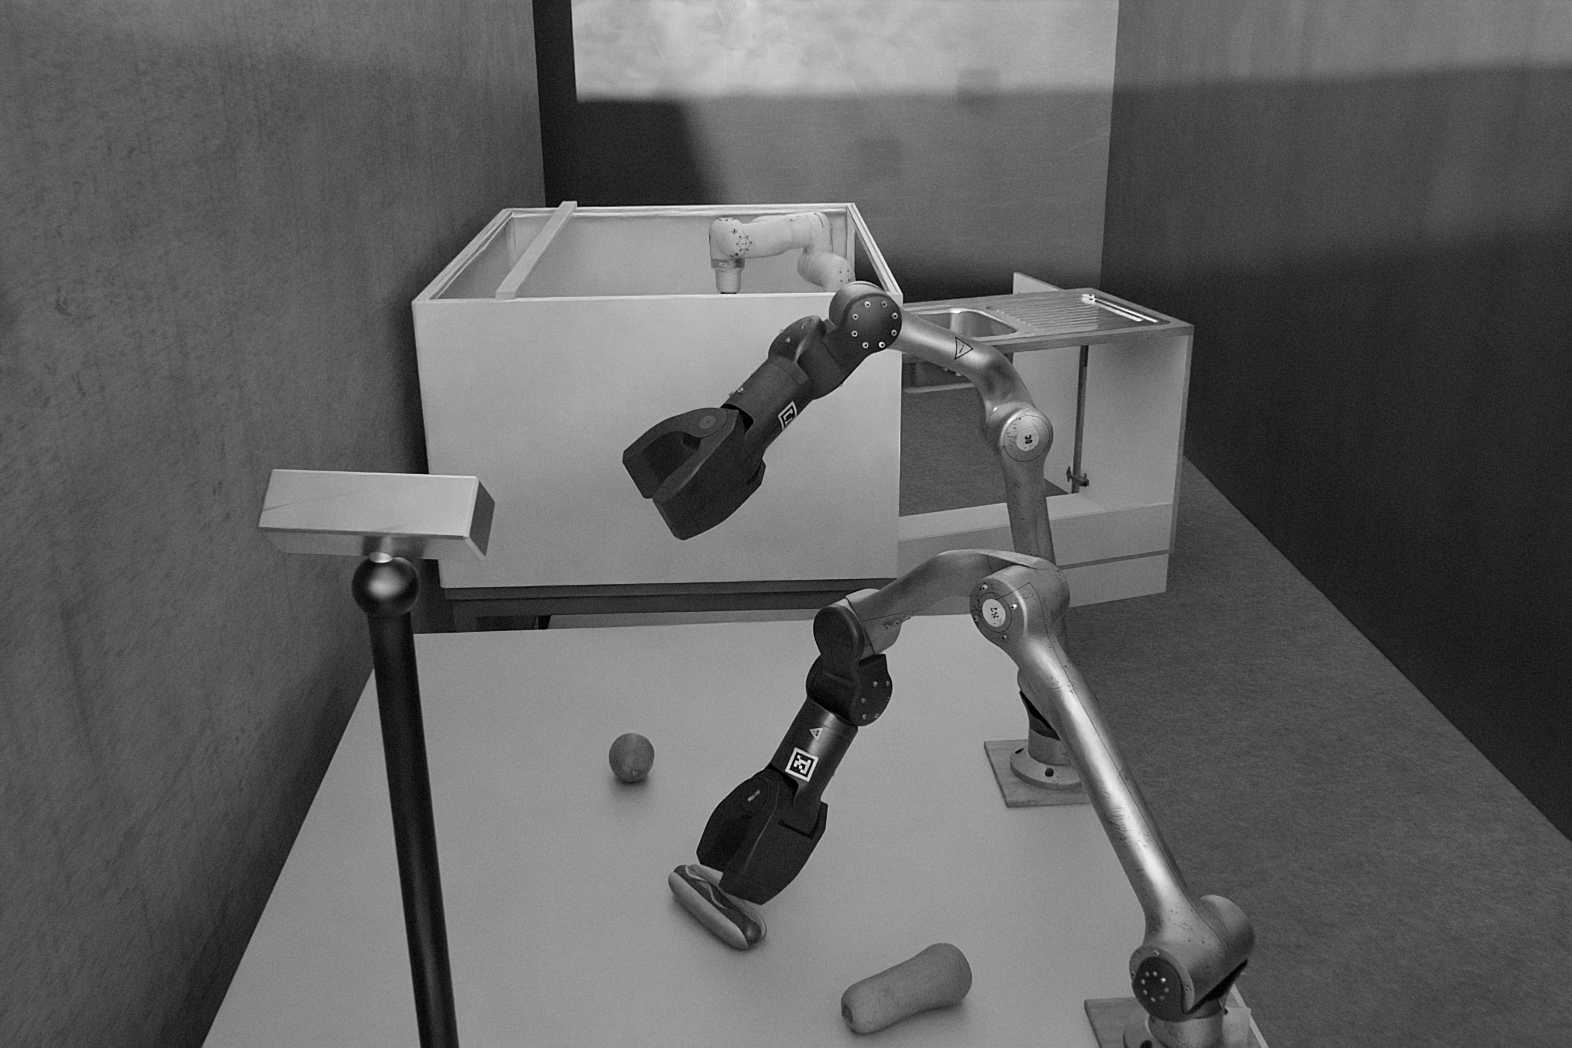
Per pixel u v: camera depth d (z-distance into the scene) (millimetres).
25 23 1221
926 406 6587
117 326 1392
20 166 1205
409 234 2758
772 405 1489
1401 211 3967
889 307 1511
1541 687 3354
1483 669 3607
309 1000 1421
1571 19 3165
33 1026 1186
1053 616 1325
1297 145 4653
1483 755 3620
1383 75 4050
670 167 6763
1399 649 4051
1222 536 5037
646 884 1596
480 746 1887
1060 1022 1380
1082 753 1300
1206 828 3325
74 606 1283
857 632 1462
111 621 1360
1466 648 3687
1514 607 3458
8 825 1154
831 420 2680
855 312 1505
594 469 2698
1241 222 5162
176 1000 1493
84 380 1316
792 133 6738
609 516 2731
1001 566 1347
